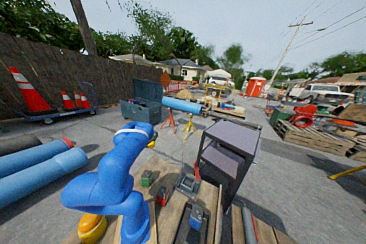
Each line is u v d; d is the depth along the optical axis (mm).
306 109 3348
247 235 615
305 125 3420
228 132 1277
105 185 265
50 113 2745
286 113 3995
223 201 1345
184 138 2730
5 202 1194
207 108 4523
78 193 279
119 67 4463
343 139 3014
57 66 3066
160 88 3162
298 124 3539
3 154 1638
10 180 1225
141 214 476
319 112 3735
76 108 3068
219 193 730
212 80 18336
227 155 1449
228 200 1243
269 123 4760
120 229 553
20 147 1714
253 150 1004
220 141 1104
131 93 5305
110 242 528
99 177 264
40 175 1324
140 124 478
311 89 12281
